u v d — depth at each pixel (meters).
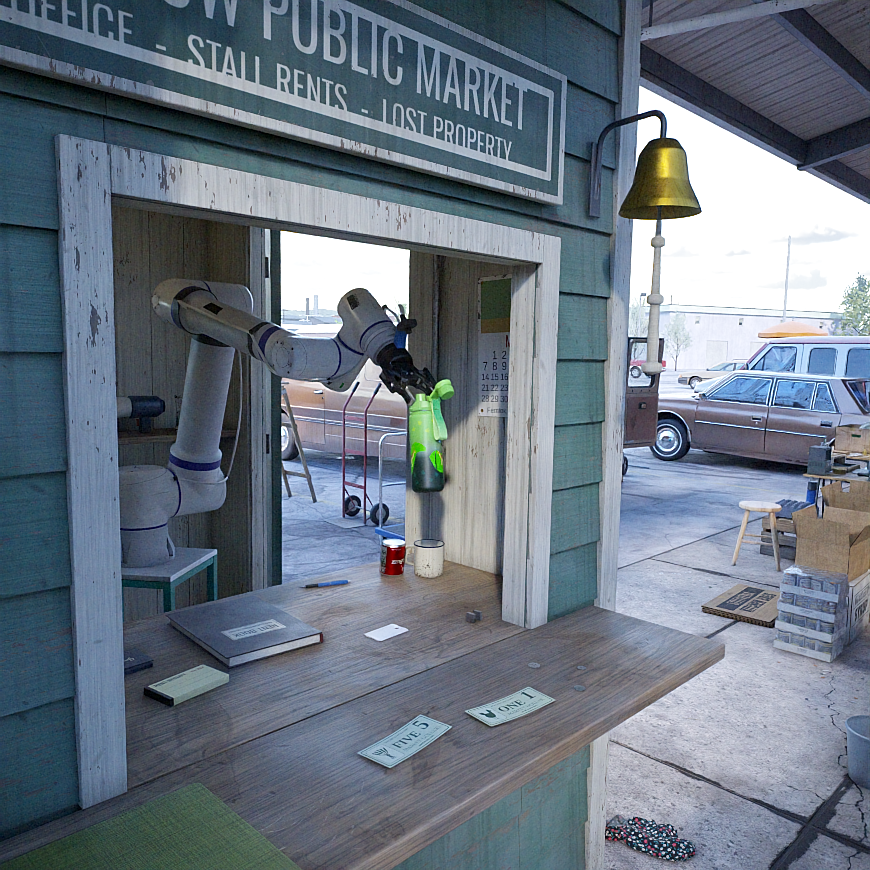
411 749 1.153
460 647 1.556
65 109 0.914
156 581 2.151
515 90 1.431
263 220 1.121
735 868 2.260
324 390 9.552
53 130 0.905
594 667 1.471
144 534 2.238
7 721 0.929
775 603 4.612
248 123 1.044
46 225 0.901
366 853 0.913
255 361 2.946
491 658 1.505
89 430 0.950
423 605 1.813
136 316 2.910
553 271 1.606
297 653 1.511
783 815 2.536
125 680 1.374
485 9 1.406
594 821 1.941
